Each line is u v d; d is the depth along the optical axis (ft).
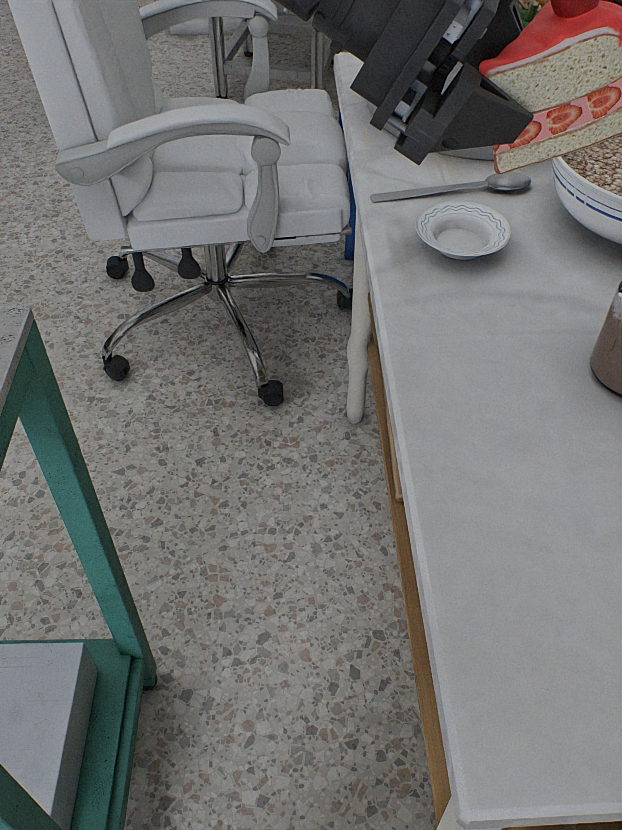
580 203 2.563
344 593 4.691
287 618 4.574
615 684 1.642
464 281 2.593
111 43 4.305
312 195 4.810
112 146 4.185
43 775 3.190
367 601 4.656
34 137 8.515
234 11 5.445
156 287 6.717
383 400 4.680
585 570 1.832
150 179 4.788
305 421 5.655
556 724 1.583
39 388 2.414
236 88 9.393
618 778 1.512
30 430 2.566
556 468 2.044
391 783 3.948
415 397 2.219
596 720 1.589
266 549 4.900
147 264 6.943
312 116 5.286
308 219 4.863
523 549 1.871
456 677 1.649
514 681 1.644
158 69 9.741
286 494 5.199
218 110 4.158
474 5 1.212
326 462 5.392
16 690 3.434
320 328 6.366
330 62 9.120
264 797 3.897
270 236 4.766
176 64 9.847
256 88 5.875
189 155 5.060
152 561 4.832
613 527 1.917
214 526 5.016
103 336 6.273
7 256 7.006
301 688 4.284
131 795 3.897
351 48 1.294
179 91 9.323
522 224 2.829
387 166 3.104
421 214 2.729
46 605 4.617
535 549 1.871
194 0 5.354
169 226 4.833
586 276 2.618
